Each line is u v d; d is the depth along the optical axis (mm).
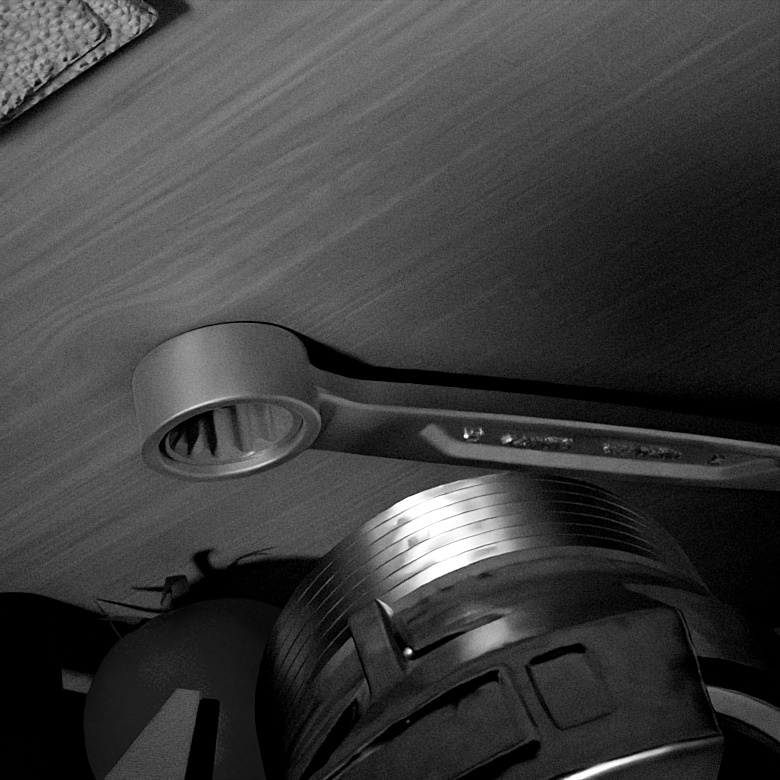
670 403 416
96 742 404
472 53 285
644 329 381
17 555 408
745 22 294
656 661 146
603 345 383
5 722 398
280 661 199
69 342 334
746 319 387
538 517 195
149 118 281
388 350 364
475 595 180
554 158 316
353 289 340
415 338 362
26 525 396
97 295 322
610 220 339
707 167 330
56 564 417
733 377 411
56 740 411
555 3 279
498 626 162
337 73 282
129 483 389
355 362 365
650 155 322
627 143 317
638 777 137
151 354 341
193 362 334
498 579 182
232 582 450
